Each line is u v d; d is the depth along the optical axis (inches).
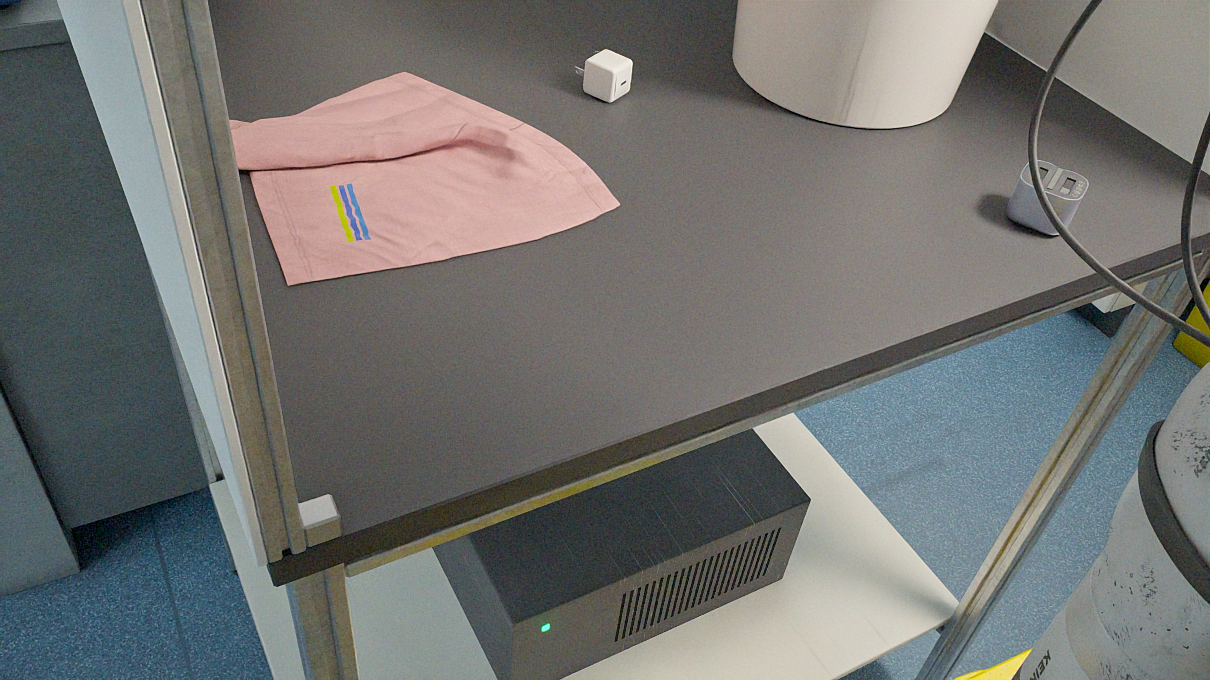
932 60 34.26
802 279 29.42
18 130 42.56
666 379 25.89
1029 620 63.97
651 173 32.66
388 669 47.89
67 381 51.61
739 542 48.26
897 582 54.25
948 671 55.43
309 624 23.56
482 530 45.99
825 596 53.18
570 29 39.40
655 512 47.66
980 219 32.55
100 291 49.20
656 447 25.24
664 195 31.84
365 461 23.05
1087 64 39.07
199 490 65.14
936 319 28.67
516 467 23.34
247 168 30.31
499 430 24.11
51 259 46.95
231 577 60.79
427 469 23.05
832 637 51.43
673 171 32.87
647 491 48.52
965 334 29.50
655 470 49.52
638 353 26.50
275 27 37.28
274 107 33.37
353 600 50.36
